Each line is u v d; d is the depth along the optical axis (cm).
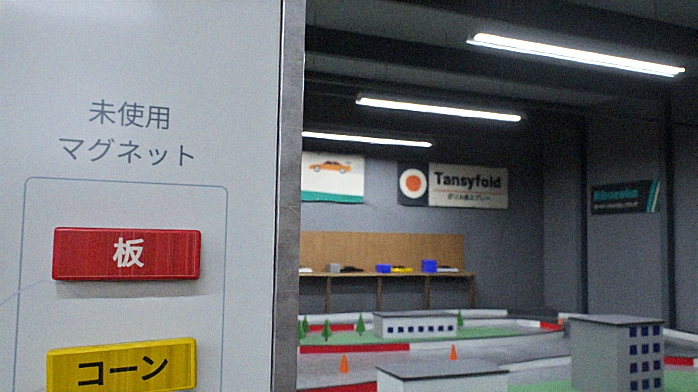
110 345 30.0
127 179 31.7
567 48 529.8
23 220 29.7
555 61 903.0
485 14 507.2
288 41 35.3
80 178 30.8
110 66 31.7
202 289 32.8
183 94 33.0
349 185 1115.8
